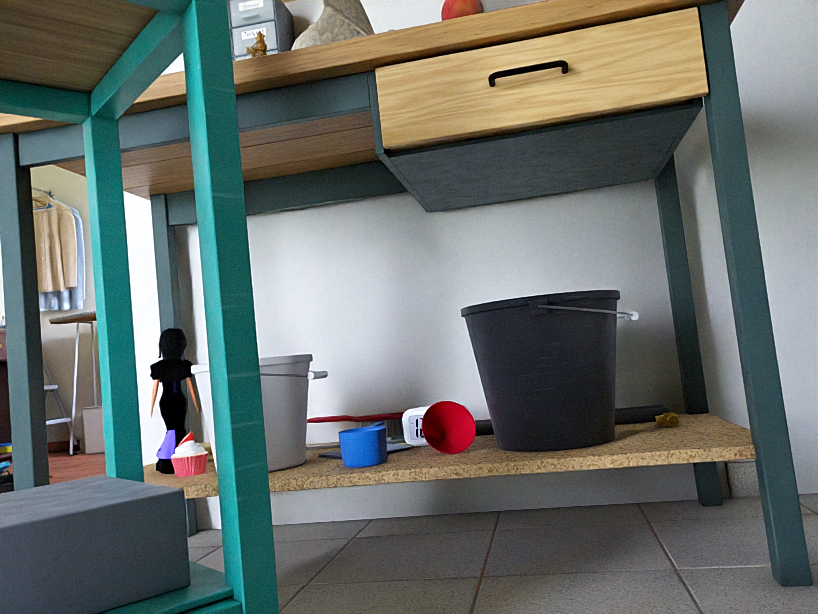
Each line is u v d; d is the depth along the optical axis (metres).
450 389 1.658
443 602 1.053
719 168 1.033
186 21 0.777
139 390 1.813
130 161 1.490
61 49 0.917
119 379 1.024
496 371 1.196
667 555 1.176
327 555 1.388
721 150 1.032
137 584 0.712
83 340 4.873
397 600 1.083
